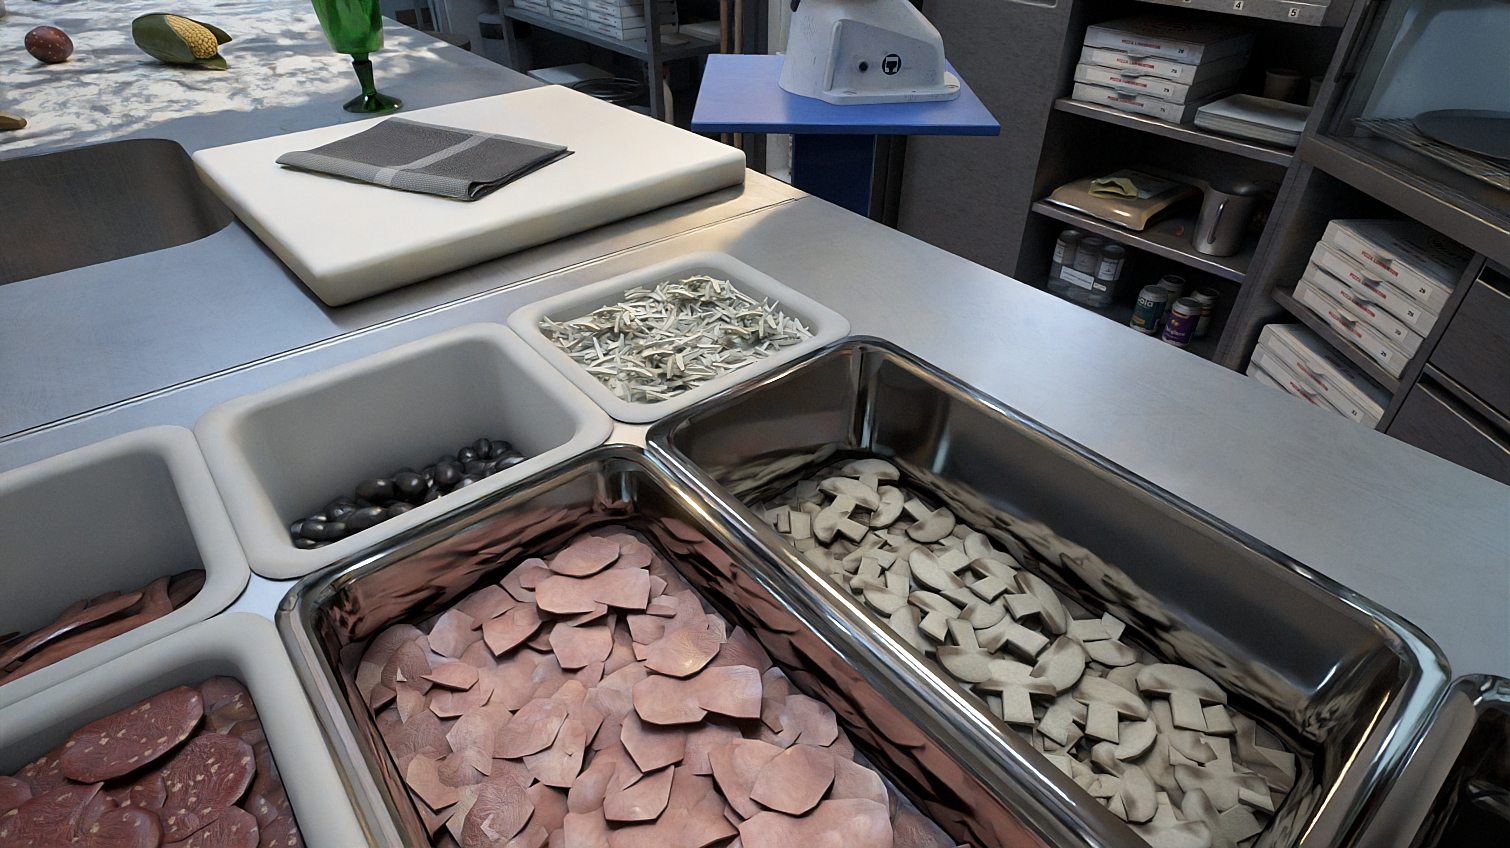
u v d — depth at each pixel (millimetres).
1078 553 423
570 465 397
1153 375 473
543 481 387
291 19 1351
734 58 1128
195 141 815
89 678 295
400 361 480
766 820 281
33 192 790
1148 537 388
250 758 283
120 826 260
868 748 313
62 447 409
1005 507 452
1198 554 371
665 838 282
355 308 532
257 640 309
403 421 495
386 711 331
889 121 883
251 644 308
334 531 459
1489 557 355
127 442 409
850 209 1056
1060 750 359
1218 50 1715
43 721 284
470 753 308
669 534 391
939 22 2070
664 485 385
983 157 2118
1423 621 325
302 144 715
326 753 272
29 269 812
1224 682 381
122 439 411
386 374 477
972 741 277
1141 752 354
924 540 468
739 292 577
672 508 380
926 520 477
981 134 881
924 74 956
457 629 357
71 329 506
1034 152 1998
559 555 384
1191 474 400
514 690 334
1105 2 1871
